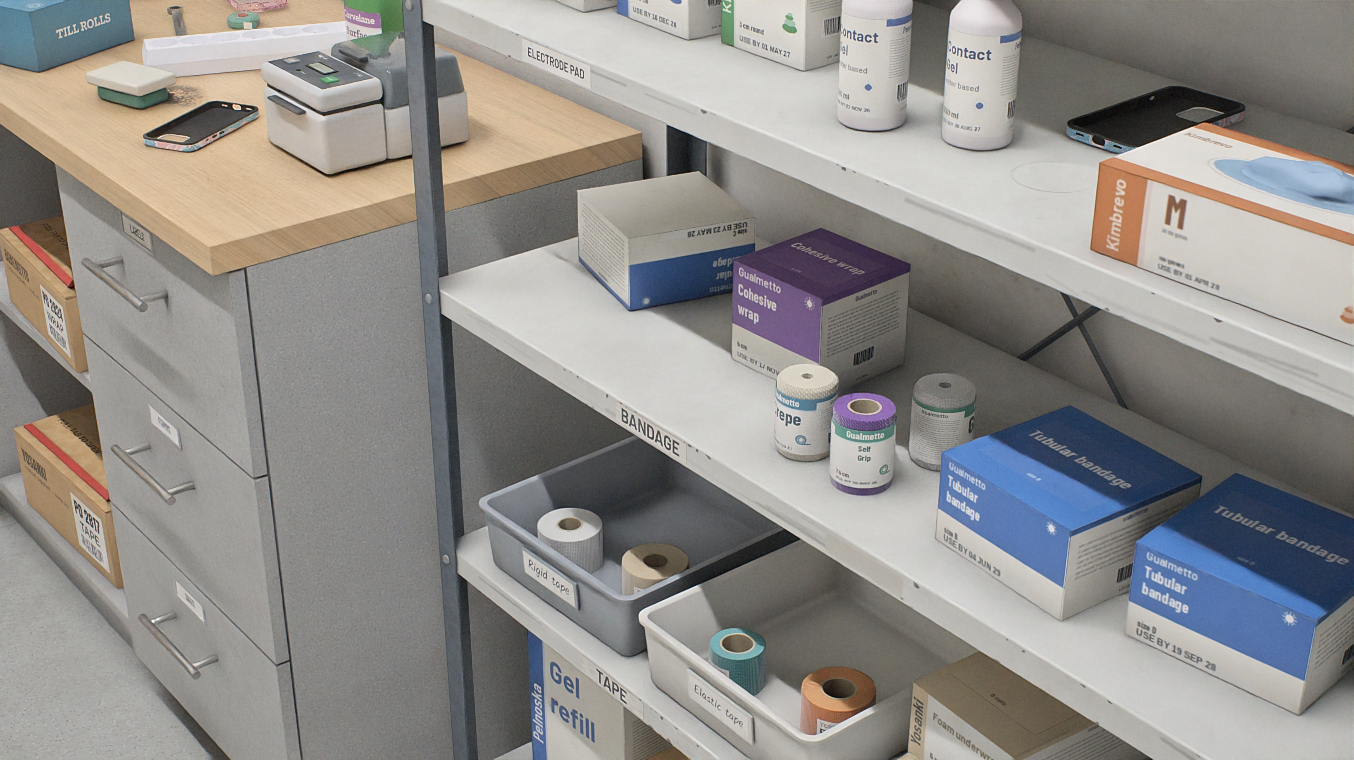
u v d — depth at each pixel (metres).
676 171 2.223
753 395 1.806
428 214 1.990
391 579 2.313
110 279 2.203
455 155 2.229
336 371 2.145
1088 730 1.645
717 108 1.557
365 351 2.160
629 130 2.308
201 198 2.106
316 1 2.827
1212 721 1.351
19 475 3.144
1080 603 1.469
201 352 2.146
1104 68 1.653
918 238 1.984
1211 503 1.459
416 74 1.923
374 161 2.188
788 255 1.832
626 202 2.024
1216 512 1.447
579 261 2.093
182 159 2.218
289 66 2.192
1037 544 1.461
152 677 2.799
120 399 2.430
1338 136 1.495
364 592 2.293
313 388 2.133
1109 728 1.385
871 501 1.628
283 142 2.220
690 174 2.100
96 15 2.575
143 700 2.749
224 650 2.388
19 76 2.501
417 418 2.245
